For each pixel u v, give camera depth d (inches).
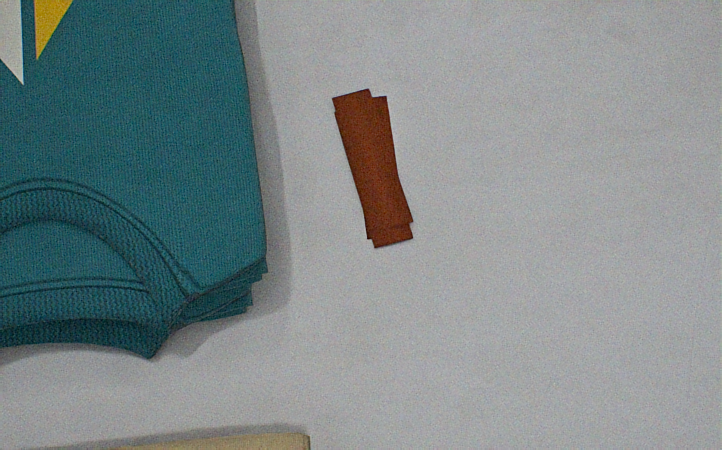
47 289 40.38
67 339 40.74
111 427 40.18
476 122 43.16
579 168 42.64
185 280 40.23
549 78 43.62
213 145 41.37
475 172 42.63
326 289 41.47
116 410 40.34
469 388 40.46
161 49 42.40
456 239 41.94
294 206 42.32
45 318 40.10
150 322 40.05
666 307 41.19
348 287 41.48
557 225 42.05
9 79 42.17
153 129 41.62
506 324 41.07
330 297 41.39
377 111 43.27
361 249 41.86
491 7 44.44
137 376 40.66
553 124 43.12
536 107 43.31
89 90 42.00
